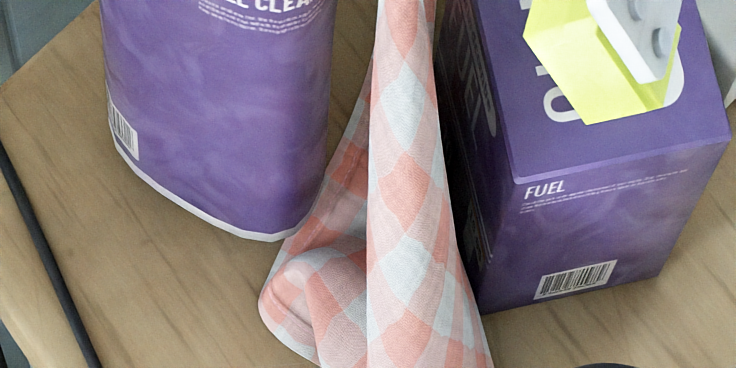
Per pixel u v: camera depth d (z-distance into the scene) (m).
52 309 0.628
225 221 0.622
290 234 0.626
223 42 0.514
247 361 0.621
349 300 0.598
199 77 0.541
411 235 0.504
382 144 0.490
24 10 0.739
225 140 0.569
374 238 0.513
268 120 0.550
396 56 0.469
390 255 0.508
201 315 0.627
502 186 0.546
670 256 0.633
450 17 0.587
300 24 0.500
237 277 0.631
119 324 0.626
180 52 0.534
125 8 0.535
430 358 0.537
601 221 0.570
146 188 0.643
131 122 0.602
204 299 0.629
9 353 0.994
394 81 0.473
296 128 0.558
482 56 0.547
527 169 0.529
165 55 0.542
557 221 0.562
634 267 0.615
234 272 0.632
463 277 0.585
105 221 0.639
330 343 0.595
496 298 0.612
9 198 0.642
